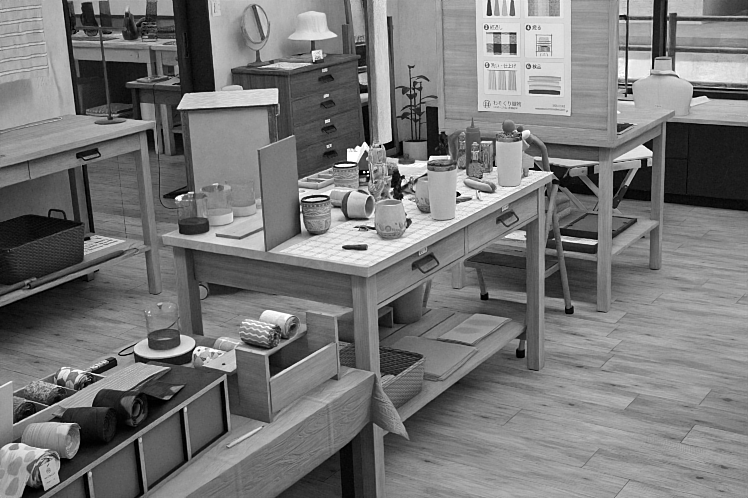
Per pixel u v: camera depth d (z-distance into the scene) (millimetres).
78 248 4889
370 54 4141
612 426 3711
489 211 3616
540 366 4172
